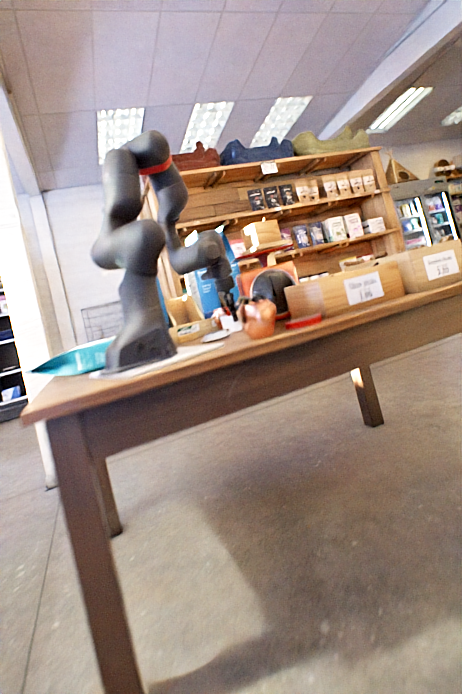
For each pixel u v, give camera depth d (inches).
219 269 56.50
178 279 133.10
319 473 67.13
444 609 36.29
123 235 41.28
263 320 40.37
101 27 138.75
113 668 32.23
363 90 220.46
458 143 342.49
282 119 236.78
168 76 171.40
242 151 145.55
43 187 229.62
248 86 193.72
